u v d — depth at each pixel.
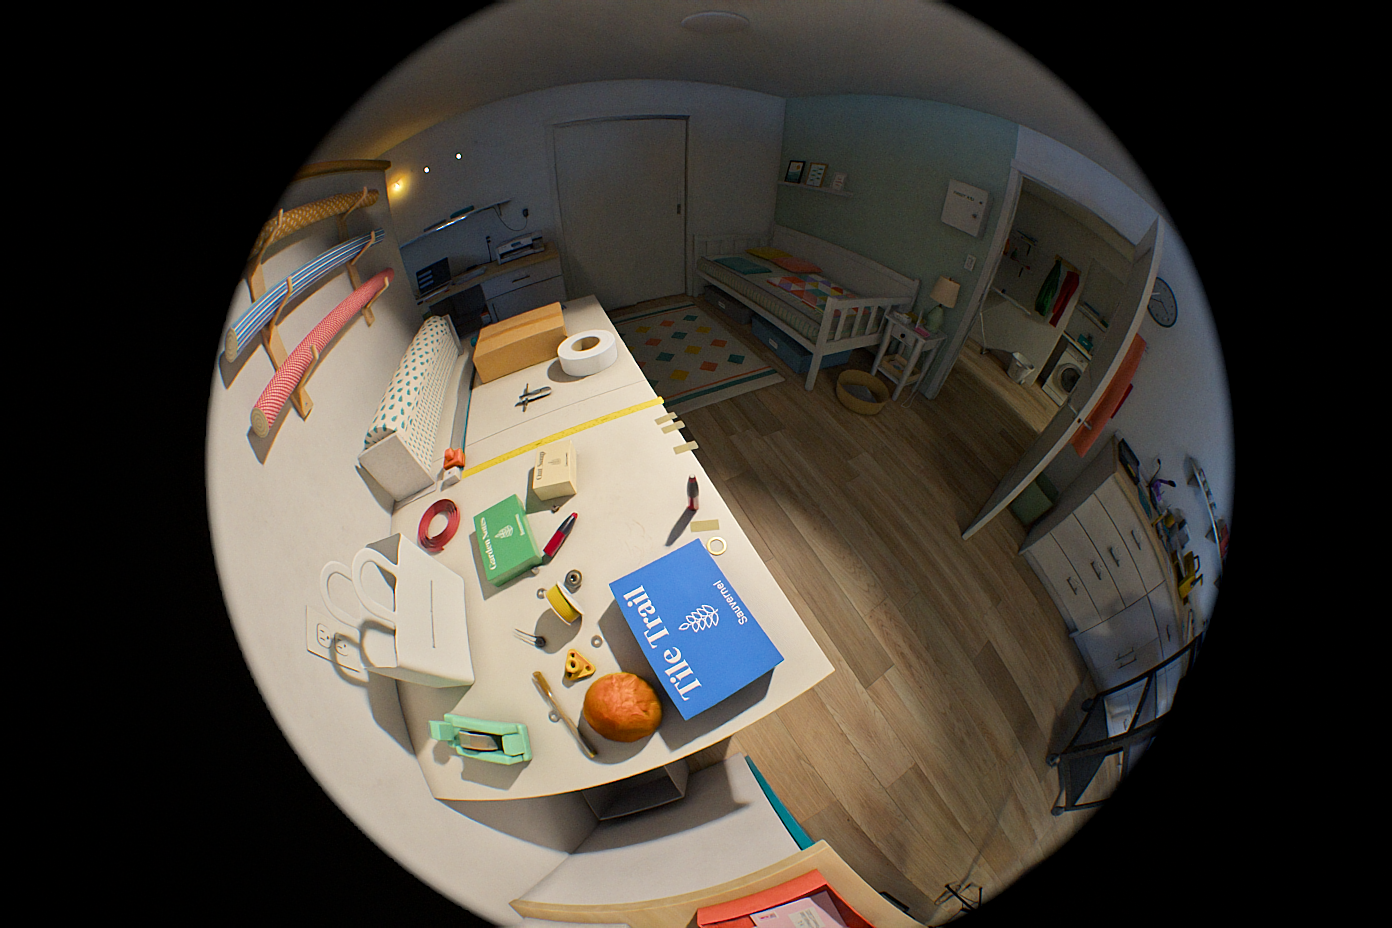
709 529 0.495
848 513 1.563
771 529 1.495
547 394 0.691
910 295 1.983
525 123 1.129
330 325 0.222
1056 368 2.488
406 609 0.231
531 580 0.417
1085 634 0.810
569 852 0.261
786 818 0.305
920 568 1.358
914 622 1.184
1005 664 0.964
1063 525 1.029
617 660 0.359
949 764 0.698
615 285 2.772
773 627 0.400
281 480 0.126
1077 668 0.778
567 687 0.325
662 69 1.044
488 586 0.399
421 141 0.656
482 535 0.424
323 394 0.253
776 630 0.397
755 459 1.768
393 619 0.199
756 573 0.452
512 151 1.281
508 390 0.708
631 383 0.725
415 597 0.258
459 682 0.269
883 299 1.843
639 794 0.628
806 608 1.250
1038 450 1.170
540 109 1.084
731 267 2.547
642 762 0.271
